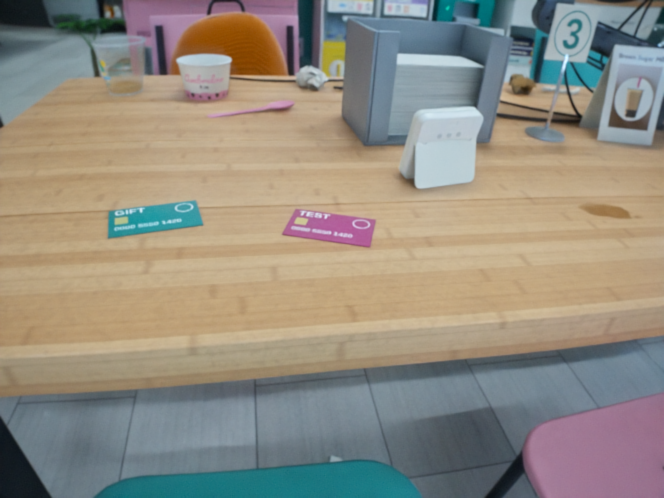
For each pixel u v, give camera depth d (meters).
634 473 0.541
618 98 0.710
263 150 0.603
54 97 0.775
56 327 0.308
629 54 0.685
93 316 0.320
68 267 0.366
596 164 0.638
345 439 1.078
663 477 0.539
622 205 0.528
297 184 0.522
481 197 0.520
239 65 1.073
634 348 1.390
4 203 0.449
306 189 0.512
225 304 0.339
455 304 0.355
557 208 0.509
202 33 1.029
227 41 1.044
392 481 0.525
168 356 0.304
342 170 0.563
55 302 0.329
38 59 4.505
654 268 0.416
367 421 1.123
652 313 0.373
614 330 0.375
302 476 0.524
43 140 0.599
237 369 0.323
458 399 1.196
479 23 2.882
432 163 0.526
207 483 0.509
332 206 0.481
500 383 1.249
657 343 1.413
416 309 0.347
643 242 0.457
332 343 0.325
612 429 0.596
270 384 1.202
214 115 0.707
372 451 1.056
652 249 0.446
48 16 5.659
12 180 0.494
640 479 0.535
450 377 1.257
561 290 0.379
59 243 0.394
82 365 0.296
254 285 0.360
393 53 0.576
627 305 0.366
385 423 1.121
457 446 1.078
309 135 0.663
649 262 0.425
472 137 0.535
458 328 0.338
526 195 0.532
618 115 0.720
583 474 0.539
